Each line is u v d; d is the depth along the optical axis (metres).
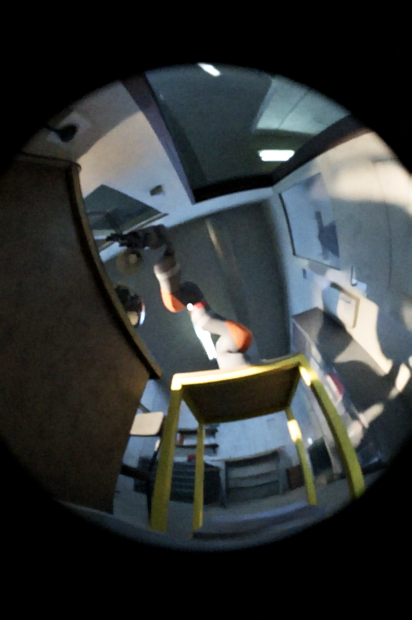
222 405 0.587
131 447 1.832
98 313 0.297
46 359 0.139
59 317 0.189
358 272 0.559
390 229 0.226
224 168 1.937
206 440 2.688
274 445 2.061
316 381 0.343
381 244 0.320
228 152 1.763
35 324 0.134
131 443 1.897
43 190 0.120
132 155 0.299
